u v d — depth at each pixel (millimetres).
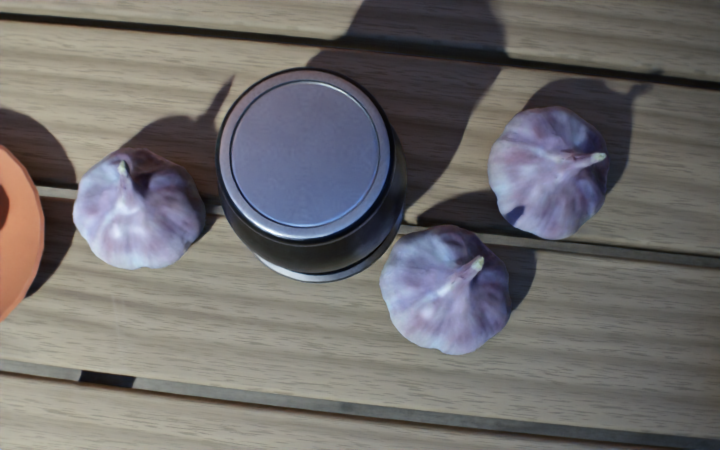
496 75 427
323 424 406
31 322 414
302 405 850
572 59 430
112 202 379
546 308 411
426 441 404
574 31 429
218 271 416
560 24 430
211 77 429
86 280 417
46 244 419
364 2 433
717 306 410
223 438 406
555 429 843
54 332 414
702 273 412
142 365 411
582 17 430
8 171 407
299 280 413
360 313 413
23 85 430
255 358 411
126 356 412
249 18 433
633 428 404
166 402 408
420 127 424
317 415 408
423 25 431
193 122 426
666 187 418
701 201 417
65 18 447
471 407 406
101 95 429
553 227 388
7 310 392
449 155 422
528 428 844
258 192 329
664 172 419
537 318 411
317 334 412
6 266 413
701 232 415
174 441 406
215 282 416
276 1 434
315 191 328
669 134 422
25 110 428
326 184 329
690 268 413
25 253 406
